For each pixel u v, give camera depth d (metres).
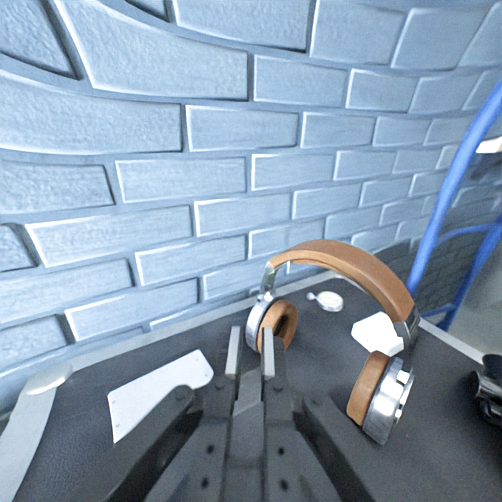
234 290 0.584
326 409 0.119
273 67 0.427
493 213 1.211
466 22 0.611
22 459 0.290
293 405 0.125
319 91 0.490
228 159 0.452
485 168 0.915
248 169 0.480
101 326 0.454
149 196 0.409
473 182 0.985
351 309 0.496
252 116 0.441
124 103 0.344
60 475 0.275
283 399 0.122
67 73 0.314
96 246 0.397
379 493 0.097
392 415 0.249
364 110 0.568
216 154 0.438
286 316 0.385
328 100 0.508
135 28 0.327
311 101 0.490
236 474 0.098
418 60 0.585
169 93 0.364
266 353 0.147
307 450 0.282
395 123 0.634
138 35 0.329
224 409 0.117
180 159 0.411
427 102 0.661
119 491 0.098
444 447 0.300
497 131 0.889
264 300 0.359
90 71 0.319
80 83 0.321
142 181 0.395
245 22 0.381
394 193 0.752
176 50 0.351
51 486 0.271
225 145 0.437
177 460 0.272
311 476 0.265
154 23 0.335
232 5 0.367
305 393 0.125
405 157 0.712
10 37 0.297
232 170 0.464
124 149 0.365
